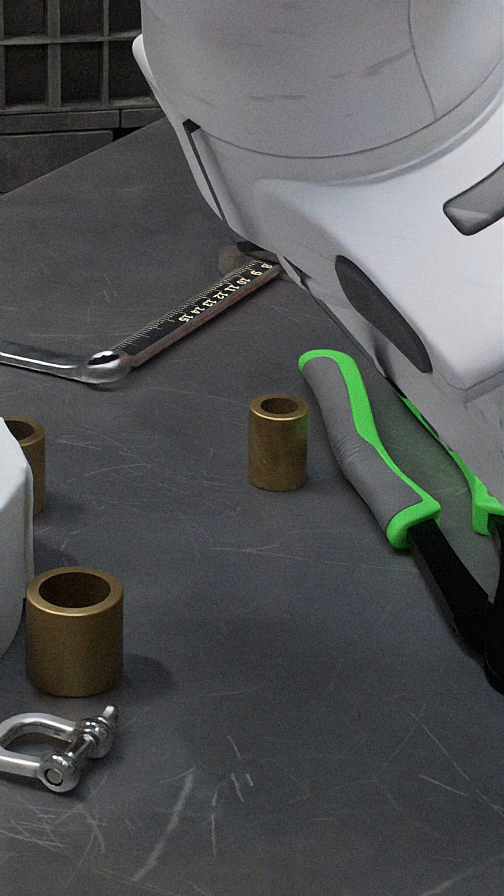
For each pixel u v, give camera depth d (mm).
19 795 603
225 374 866
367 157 463
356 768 621
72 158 3585
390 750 630
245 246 511
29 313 915
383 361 589
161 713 643
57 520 750
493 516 744
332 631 689
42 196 1047
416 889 572
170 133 1143
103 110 3565
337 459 784
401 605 706
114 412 830
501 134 471
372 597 710
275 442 766
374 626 693
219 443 809
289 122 455
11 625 671
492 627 681
